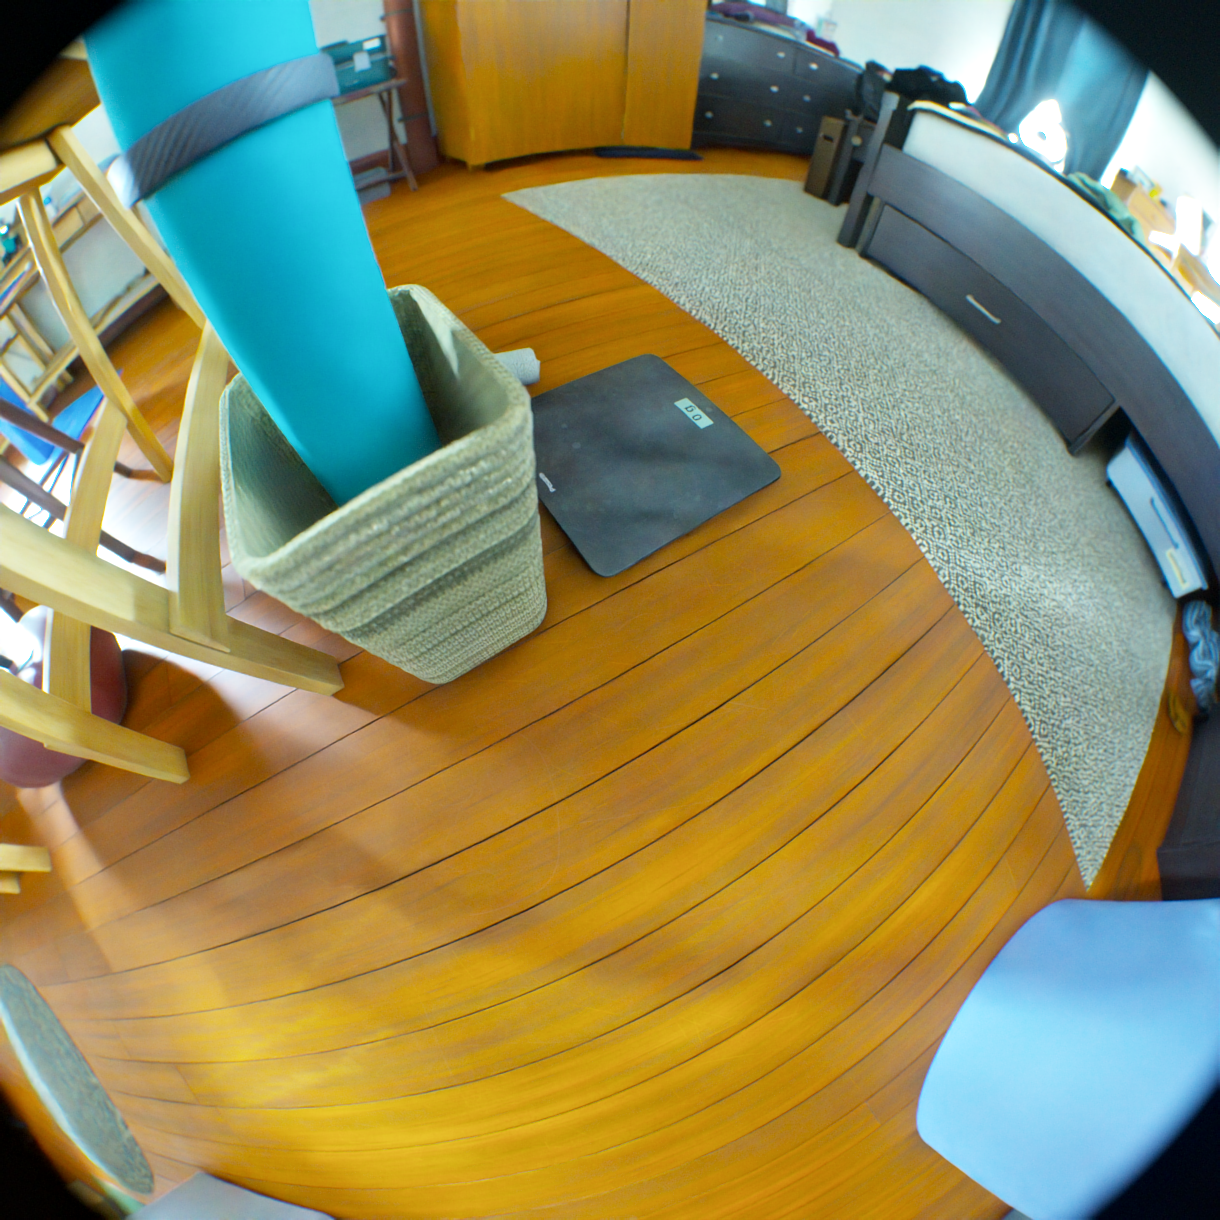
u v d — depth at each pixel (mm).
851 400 639
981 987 298
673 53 782
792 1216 173
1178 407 297
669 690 464
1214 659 393
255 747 427
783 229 957
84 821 349
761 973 352
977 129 330
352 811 409
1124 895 304
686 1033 327
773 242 900
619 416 573
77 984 213
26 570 109
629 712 455
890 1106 251
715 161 1344
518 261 805
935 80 399
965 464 605
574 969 357
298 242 117
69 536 280
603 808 420
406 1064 299
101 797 371
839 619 496
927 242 705
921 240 717
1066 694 449
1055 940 256
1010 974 273
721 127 1324
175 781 385
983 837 389
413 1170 223
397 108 975
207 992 293
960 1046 250
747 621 493
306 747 431
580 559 519
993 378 740
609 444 553
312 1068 277
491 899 383
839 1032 313
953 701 457
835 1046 306
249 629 336
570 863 399
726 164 1331
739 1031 326
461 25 508
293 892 368
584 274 775
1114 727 422
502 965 357
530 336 681
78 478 305
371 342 191
